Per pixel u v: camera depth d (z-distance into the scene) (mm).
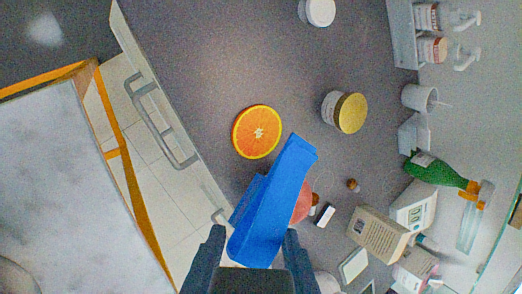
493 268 632
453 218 691
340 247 607
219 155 351
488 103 446
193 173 1360
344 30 396
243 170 380
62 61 874
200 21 280
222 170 361
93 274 292
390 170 615
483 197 478
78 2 833
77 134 240
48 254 253
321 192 493
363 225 557
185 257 1502
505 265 586
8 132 200
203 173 531
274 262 490
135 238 312
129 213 306
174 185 1322
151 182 1248
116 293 319
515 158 446
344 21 390
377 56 458
